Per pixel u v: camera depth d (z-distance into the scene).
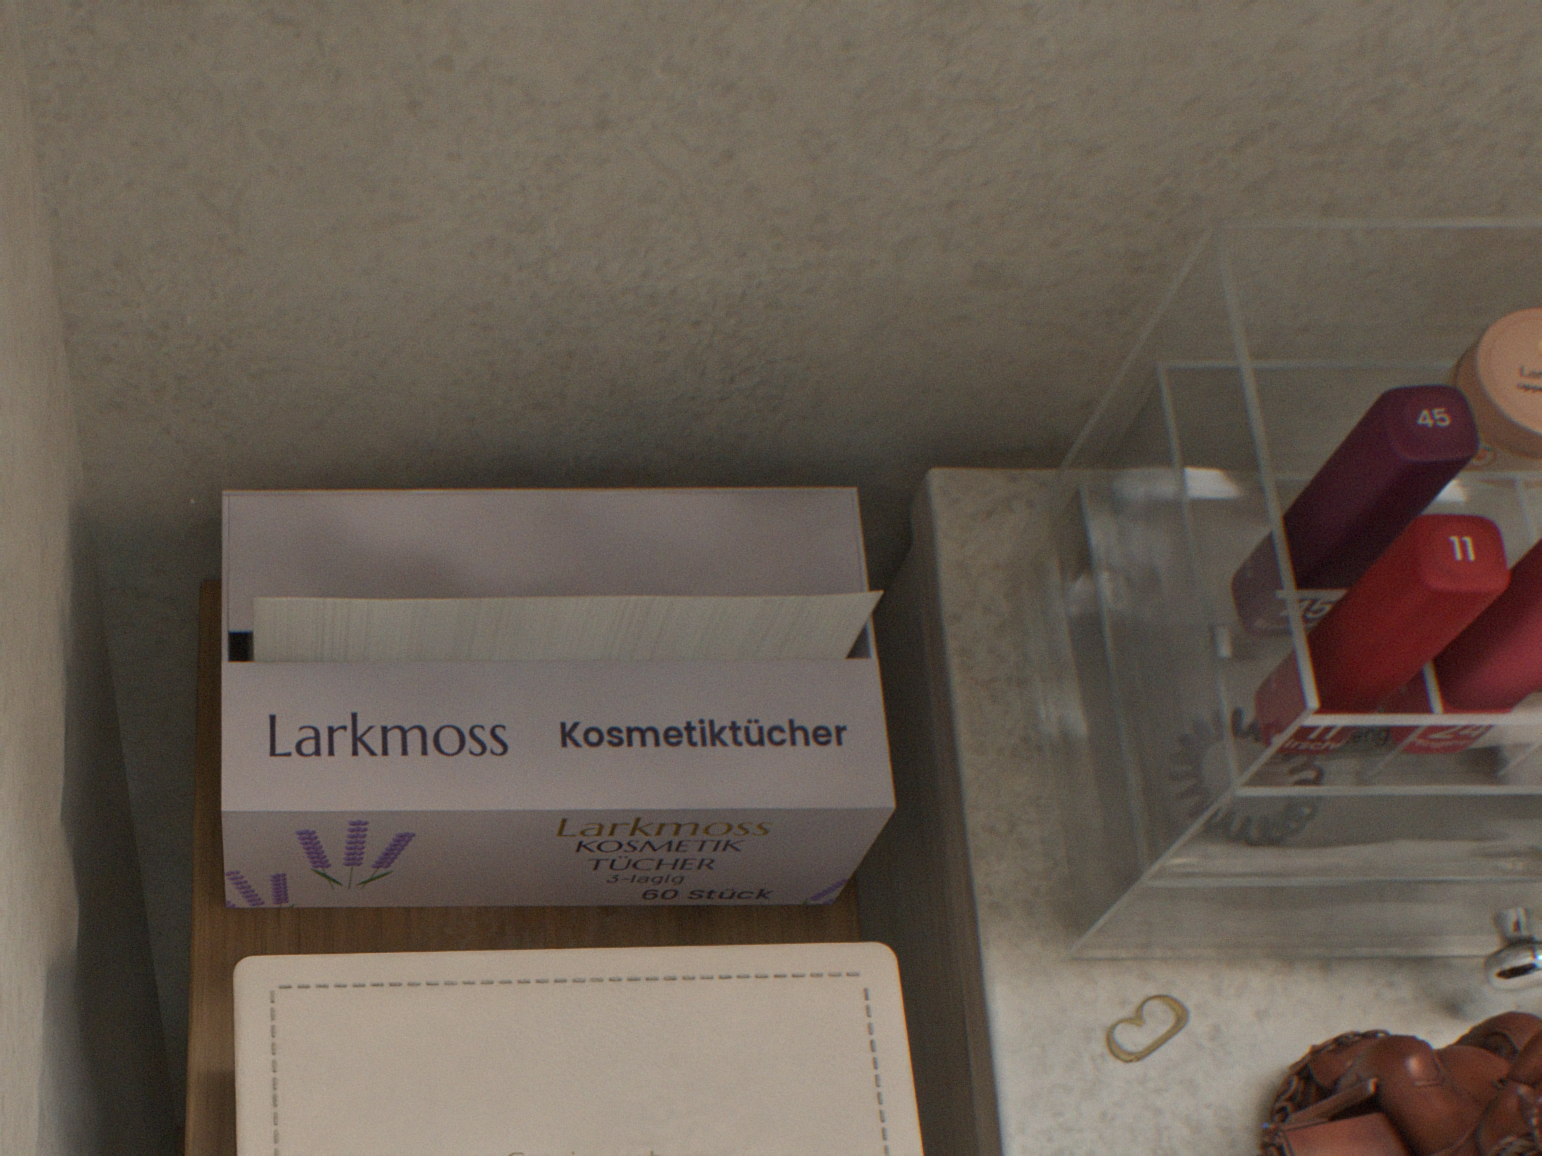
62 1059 0.627
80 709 0.671
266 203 0.554
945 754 0.608
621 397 0.631
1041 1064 0.563
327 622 0.572
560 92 0.516
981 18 0.493
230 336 0.606
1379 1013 0.568
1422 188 0.544
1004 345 0.606
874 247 0.568
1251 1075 0.562
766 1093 0.528
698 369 0.618
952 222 0.558
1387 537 0.445
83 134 0.531
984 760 0.594
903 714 0.668
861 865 0.714
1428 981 0.571
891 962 0.540
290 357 0.615
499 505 0.614
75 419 0.644
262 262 0.576
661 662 0.596
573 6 0.491
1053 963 0.573
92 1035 0.728
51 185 0.549
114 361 0.618
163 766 0.868
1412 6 0.488
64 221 0.562
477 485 0.675
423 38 0.501
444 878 0.624
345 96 0.518
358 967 0.539
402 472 0.669
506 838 0.597
